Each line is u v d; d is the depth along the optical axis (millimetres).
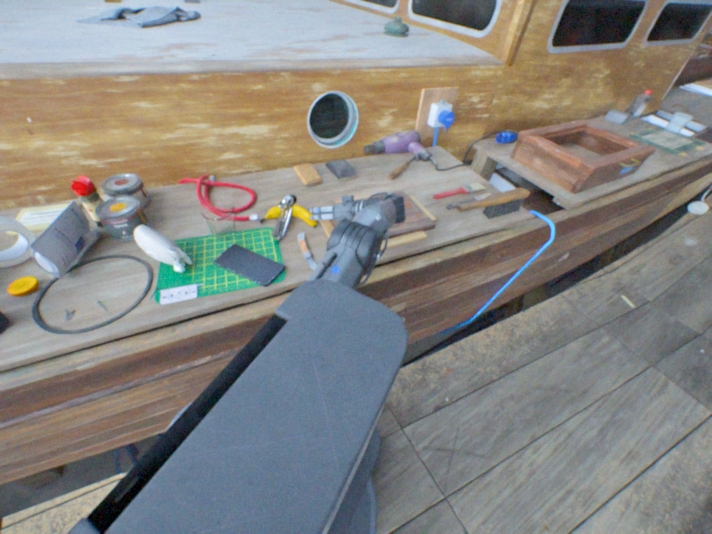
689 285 1896
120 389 722
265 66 1017
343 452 138
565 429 1240
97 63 891
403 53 1249
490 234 1014
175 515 119
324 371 164
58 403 684
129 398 775
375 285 876
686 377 1445
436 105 1283
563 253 1462
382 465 1108
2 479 893
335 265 514
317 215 826
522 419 1256
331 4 2117
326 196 1030
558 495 1081
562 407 1302
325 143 1284
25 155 919
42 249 652
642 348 1543
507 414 1266
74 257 736
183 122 1019
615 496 1092
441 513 1023
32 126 884
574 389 1363
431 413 1268
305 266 794
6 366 569
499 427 1227
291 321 185
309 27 1417
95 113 919
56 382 625
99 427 829
